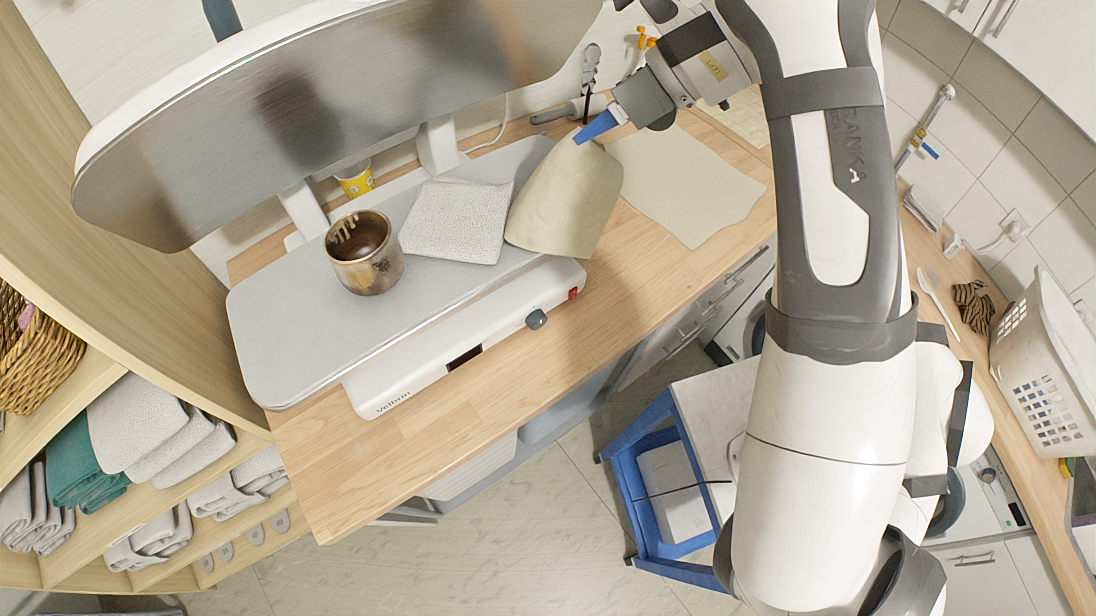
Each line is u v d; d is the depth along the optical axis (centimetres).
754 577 17.5
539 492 131.8
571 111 85.7
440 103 45.5
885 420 13.5
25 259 17.8
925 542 75.9
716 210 73.0
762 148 85.6
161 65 36.1
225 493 73.1
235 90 23.0
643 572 116.3
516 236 48.2
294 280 50.6
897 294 11.6
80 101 29.5
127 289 35.6
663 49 26.4
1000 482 47.0
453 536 124.6
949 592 62.9
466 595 114.5
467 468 94.1
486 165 61.0
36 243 19.7
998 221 57.2
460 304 49.3
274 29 21.9
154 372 35.8
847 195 12.4
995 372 50.0
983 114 47.8
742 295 117.7
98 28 24.5
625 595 112.8
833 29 11.0
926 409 26.3
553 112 84.5
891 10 56.1
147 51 32.8
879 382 13.3
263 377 43.4
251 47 21.6
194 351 47.8
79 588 50.1
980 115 48.9
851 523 13.9
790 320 15.4
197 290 58.0
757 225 71.3
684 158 81.4
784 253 15.2
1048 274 38.1
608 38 83.1
